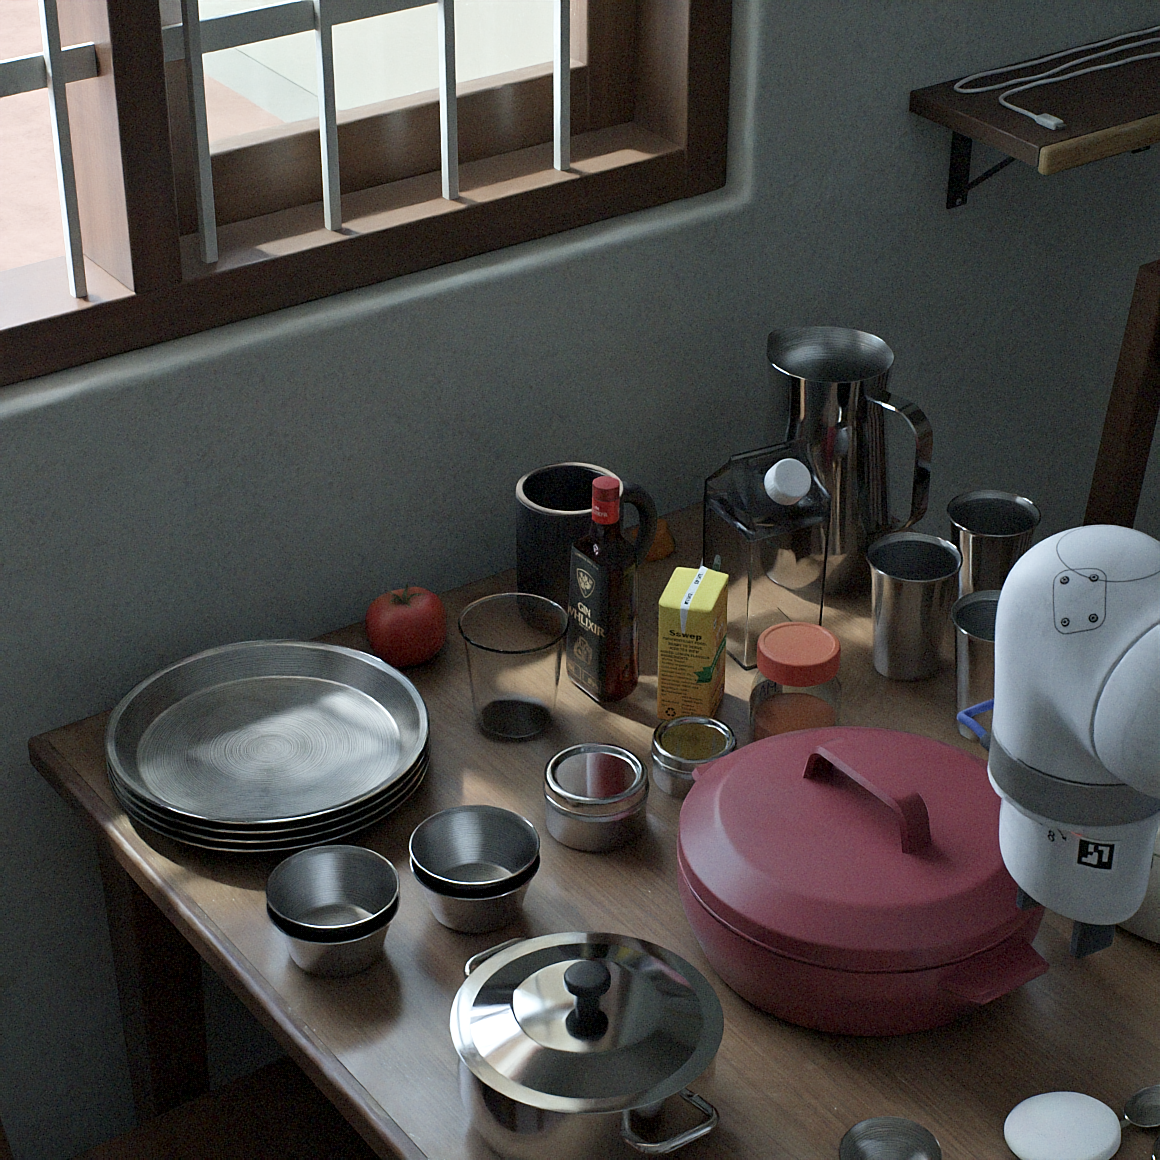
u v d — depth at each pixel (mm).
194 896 1721
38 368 1827
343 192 1996
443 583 2102
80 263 1832
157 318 1867
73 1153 2138
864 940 1543
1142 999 1633
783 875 1577
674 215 2089
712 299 2140
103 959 2064
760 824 1620
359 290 1961
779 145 2109
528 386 2063
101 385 1831
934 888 1566
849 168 2167
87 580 1893
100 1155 1932
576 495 2017
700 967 1659
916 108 2168
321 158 1970
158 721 1857
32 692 1908
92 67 1781
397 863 1753
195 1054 2009
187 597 1954
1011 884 1582
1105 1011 1623
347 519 2013
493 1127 1483
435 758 1860
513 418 2068
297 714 1865
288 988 1640
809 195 2154
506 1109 1466
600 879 1738
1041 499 2519
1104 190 2373
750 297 2165
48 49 1746
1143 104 2141
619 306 2083
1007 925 1569
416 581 2084
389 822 1793
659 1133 1472
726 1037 1601
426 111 2009
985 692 1847
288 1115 1969
